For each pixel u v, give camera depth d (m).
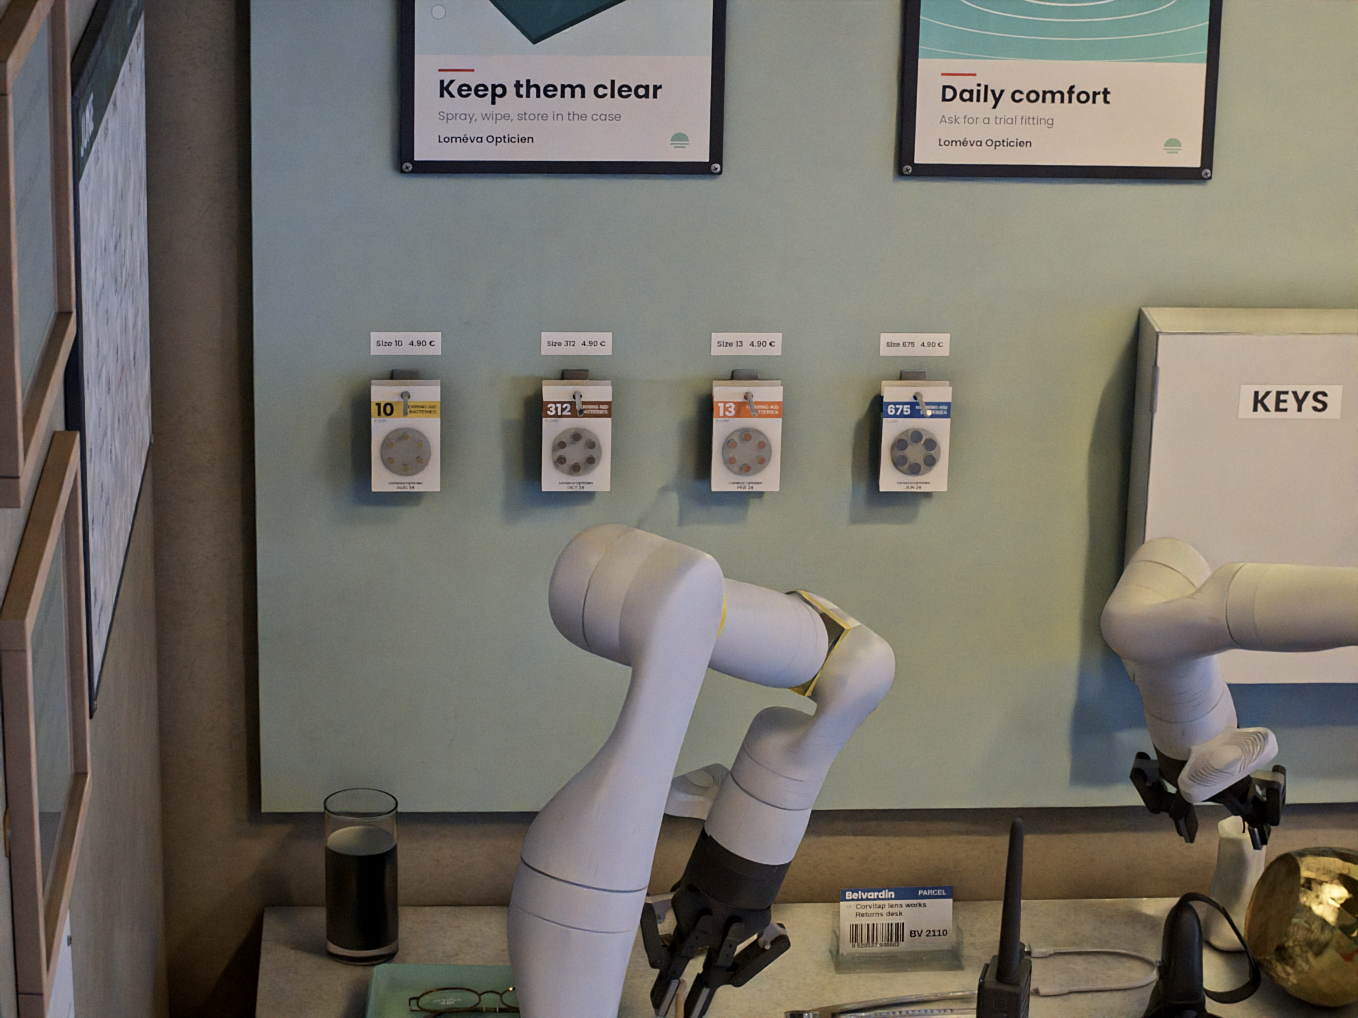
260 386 3.085
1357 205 3.093
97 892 2.566
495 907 3.273
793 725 2.786
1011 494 3.160
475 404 3.102
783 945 2.879
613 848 2.492
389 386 3.059
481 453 3.117
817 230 3.071
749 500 3.146
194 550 3.153
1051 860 3.303
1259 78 3.051
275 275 3.054
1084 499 3.166
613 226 3.059
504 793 3.222
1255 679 3.146
